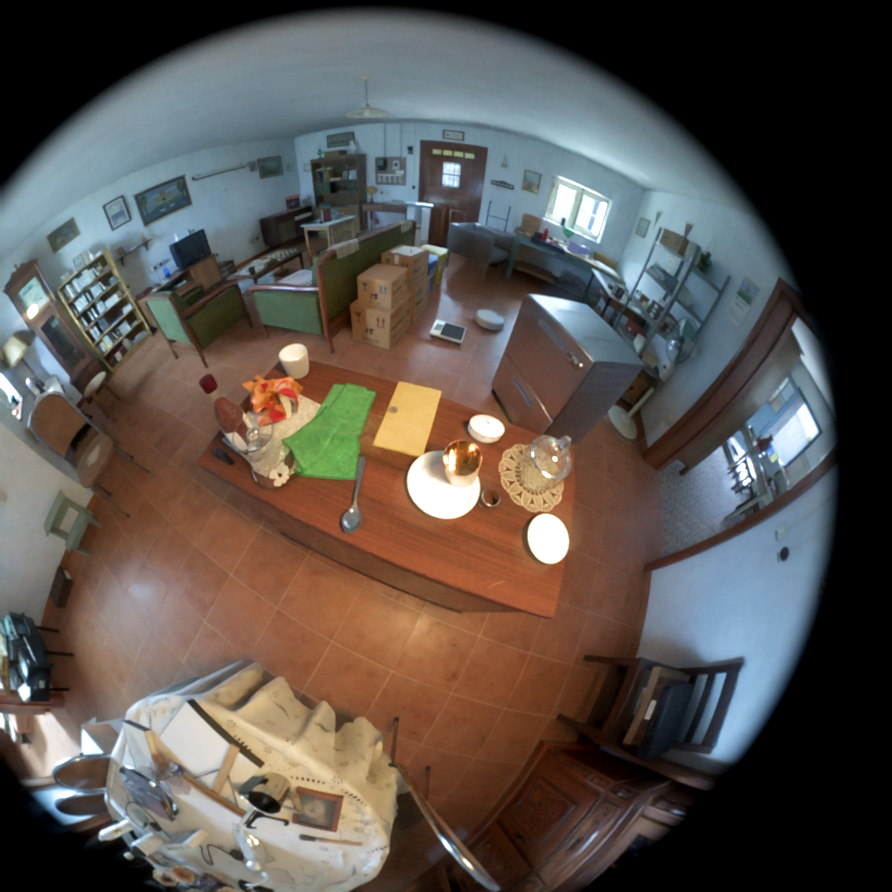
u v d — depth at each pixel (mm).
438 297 2628
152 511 1500
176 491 1570
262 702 562
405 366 2030
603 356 895
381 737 699
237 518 1479
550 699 913
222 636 1156
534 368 1297
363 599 1267
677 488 1434
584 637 1056
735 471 1298
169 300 1462
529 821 319
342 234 3991
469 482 578
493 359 2086
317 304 1722
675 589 808
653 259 1260
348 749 524
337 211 2416
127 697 854
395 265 1896
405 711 980
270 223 3283
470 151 1899
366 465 648
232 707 499
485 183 2335
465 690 1013
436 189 2777
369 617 1223
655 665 546
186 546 1392
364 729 655
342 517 589
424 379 1957
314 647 1151
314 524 583
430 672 1075
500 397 1737
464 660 1092
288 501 609
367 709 992
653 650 746
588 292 2869
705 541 682
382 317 1877
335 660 1120
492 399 1859
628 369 938
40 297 882
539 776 563
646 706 390
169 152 928
